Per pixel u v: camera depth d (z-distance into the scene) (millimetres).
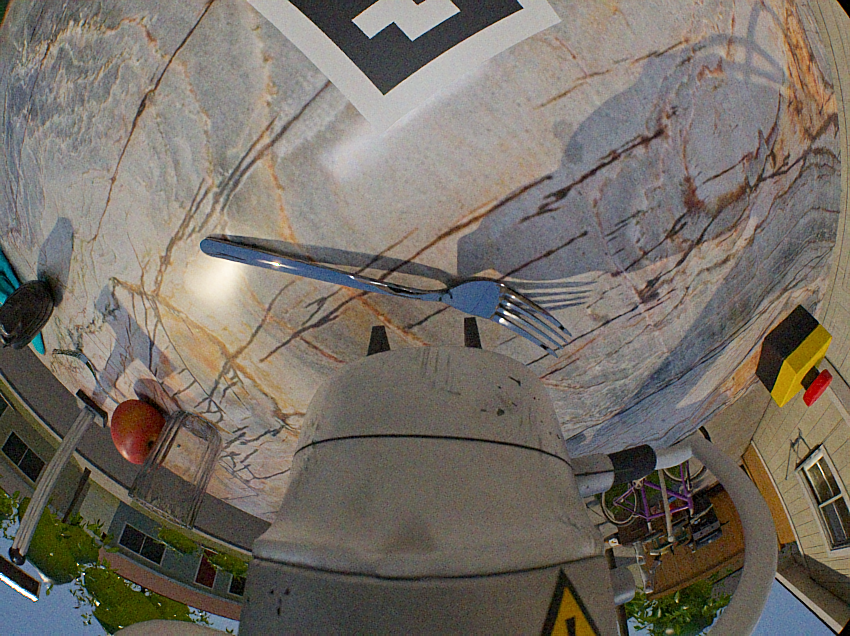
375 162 109
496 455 52
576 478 60
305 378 184
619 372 177
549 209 117
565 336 159
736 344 162
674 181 101
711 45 54
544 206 117
